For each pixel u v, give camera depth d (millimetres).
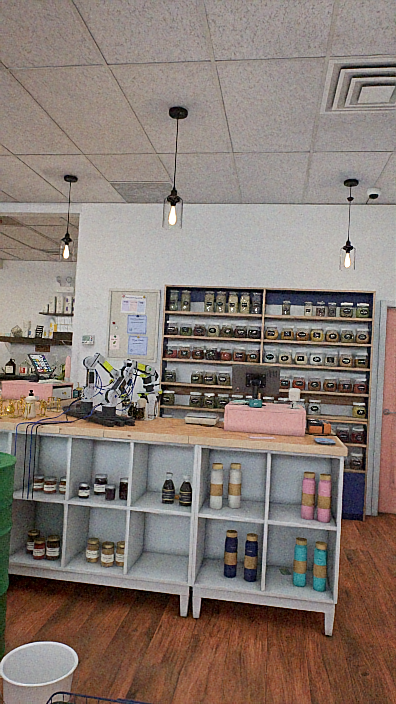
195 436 2828
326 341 5155
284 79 2988
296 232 5231
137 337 5418
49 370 4727
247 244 5303
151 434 2854
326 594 2758
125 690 2183
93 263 5550
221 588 2785
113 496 2981
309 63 2818
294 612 2958
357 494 4811
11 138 4014
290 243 5237
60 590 3078
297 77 2960
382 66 2808
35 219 6087
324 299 5149
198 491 2819
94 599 2986
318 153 3969
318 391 4913
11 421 3039
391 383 5154
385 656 2551
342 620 2894
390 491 5126
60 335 5774
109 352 5482
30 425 2964
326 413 5134
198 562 2936
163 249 5437
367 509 5048
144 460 3155
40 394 4436
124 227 5509
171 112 3389
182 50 2762
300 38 2604
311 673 2376
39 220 6123
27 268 8791
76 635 2592
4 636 2548
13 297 8814
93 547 3011
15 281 8817
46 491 3047
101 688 2188
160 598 3043
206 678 2296
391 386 5153
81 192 5249
